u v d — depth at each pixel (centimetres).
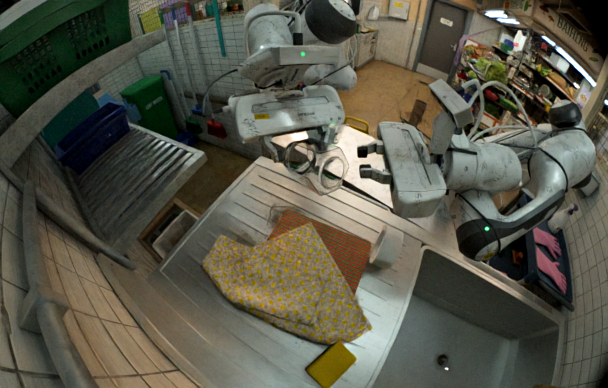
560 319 26.0
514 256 70.8
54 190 38.5
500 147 21.5
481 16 181.1
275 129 32.2
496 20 160.2
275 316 44.7
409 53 359.9
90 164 63.6
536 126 26.4
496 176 21.8
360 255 54.0
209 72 142.1
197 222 62.9
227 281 50.8
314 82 76.3
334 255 54.6
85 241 34.7
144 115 178.0
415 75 373.0
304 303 45.8
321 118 34.1
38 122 17.6
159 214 159.7
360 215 62.0
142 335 25.4
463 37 246.0
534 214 17.9
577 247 30.8
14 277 8.7
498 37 185.5
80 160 58.3
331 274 51.2
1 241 8.9
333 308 46.2
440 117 22.7
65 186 54.0
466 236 26.1
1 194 12.1
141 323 27.8
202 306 48.6
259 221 62.6
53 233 23.5
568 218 36.6
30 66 12.8
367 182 84.7
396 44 365.7
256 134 31.5
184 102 180.2
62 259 21.1
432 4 239.7
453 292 58.5
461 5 193.1
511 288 40.8
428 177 24.9
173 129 221.2
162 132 209.4
